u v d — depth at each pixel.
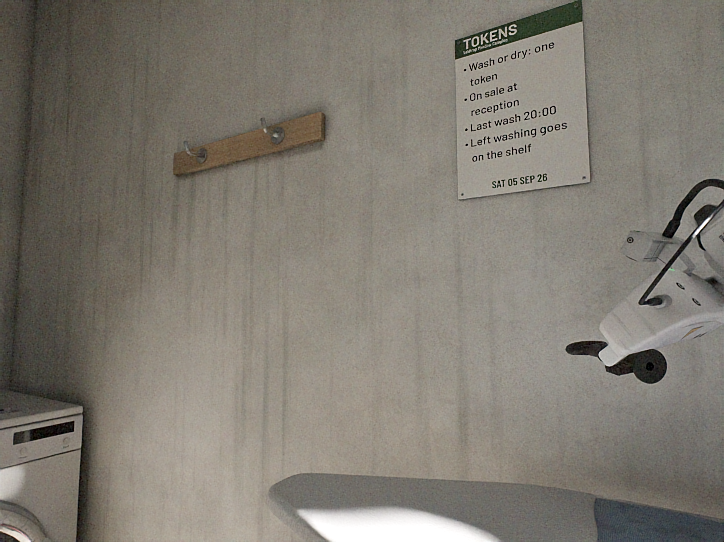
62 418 1.278
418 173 0.840
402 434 0.818
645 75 0.658
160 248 1.238
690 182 0.620
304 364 0.948
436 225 0.813
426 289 0.814
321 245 0.947
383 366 0.849
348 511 0.572
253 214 1.059
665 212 0.632
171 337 1.185
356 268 0.897
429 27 0.850
